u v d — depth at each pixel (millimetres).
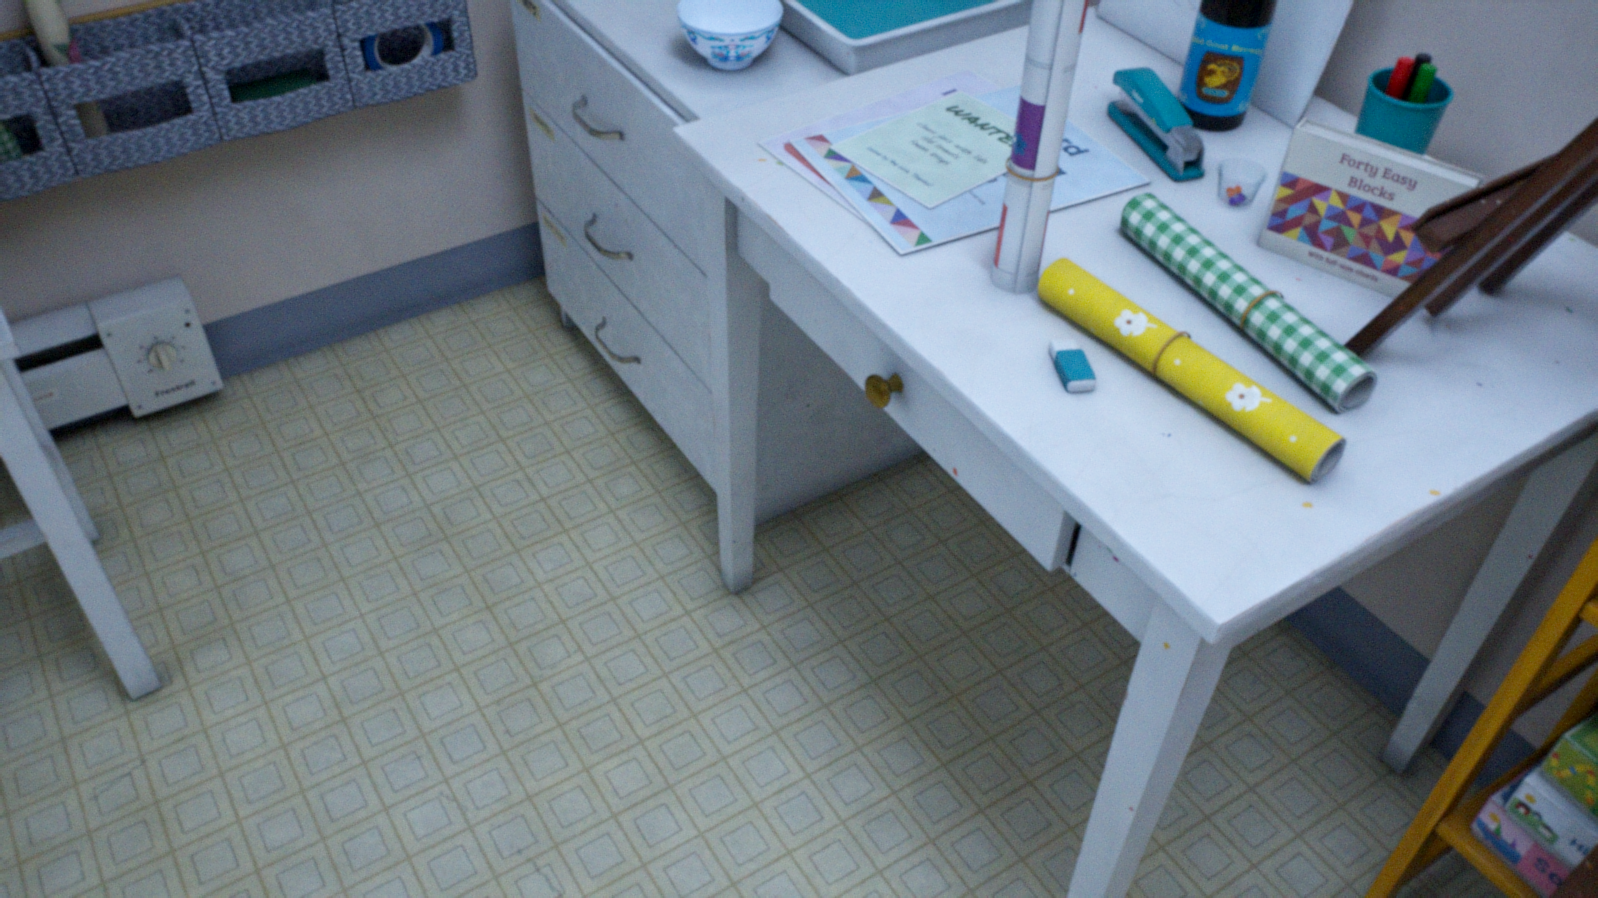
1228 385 987
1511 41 1223
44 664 1648
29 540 1574
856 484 1918
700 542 1826
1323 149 1097
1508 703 1124
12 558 1774
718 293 1420
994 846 1495
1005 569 1803
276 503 1861
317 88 1755
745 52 1472
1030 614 1746
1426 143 1181
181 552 1789
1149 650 978
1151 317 1041
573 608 1734
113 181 1793
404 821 1500
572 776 1548
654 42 1556
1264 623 1012
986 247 1173
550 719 1606
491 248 2194
